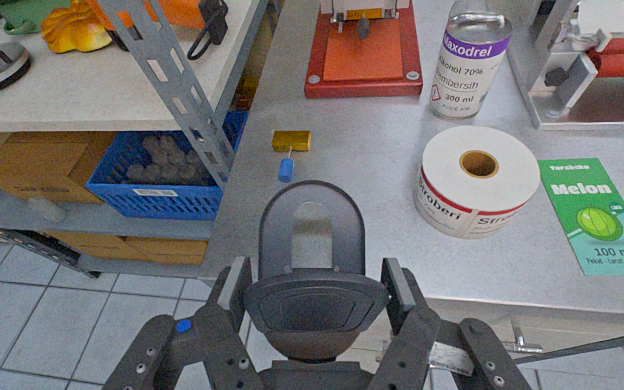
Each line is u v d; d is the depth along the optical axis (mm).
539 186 296
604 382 867
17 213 875
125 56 514
